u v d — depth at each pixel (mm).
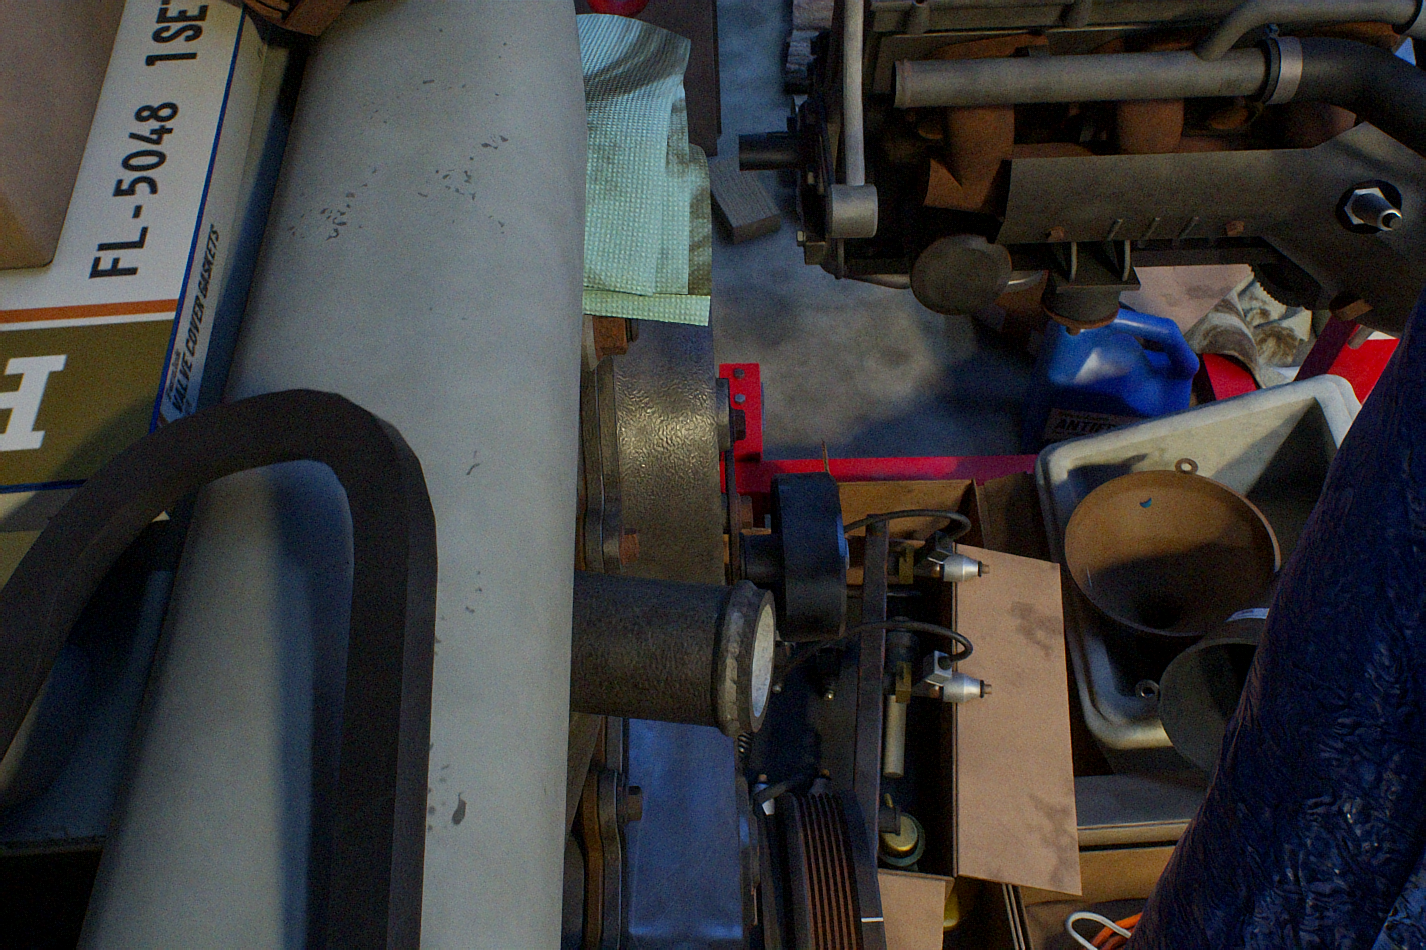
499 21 280
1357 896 325
